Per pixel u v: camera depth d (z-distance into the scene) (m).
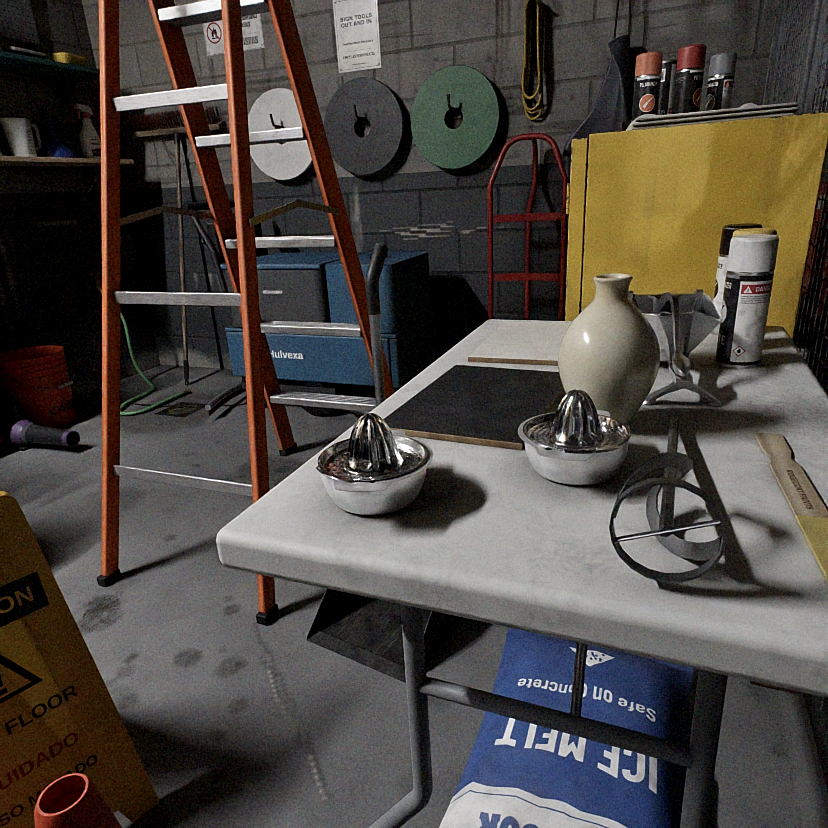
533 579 0.498
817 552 0.508
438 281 3.225
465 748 1.219
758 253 0.924
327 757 1.217
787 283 1.249
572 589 0.484
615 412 0.741
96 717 1.079
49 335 3.403
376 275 1.293
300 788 1.159
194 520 2.133
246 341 1.514
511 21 2.698
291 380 3.020
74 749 1.053
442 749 1.219
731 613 0.449
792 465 0.655
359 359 2.765
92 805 0.611
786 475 0.635
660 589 0.478
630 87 2.564
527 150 2.848
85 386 3.638
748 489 0.618
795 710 1.267
